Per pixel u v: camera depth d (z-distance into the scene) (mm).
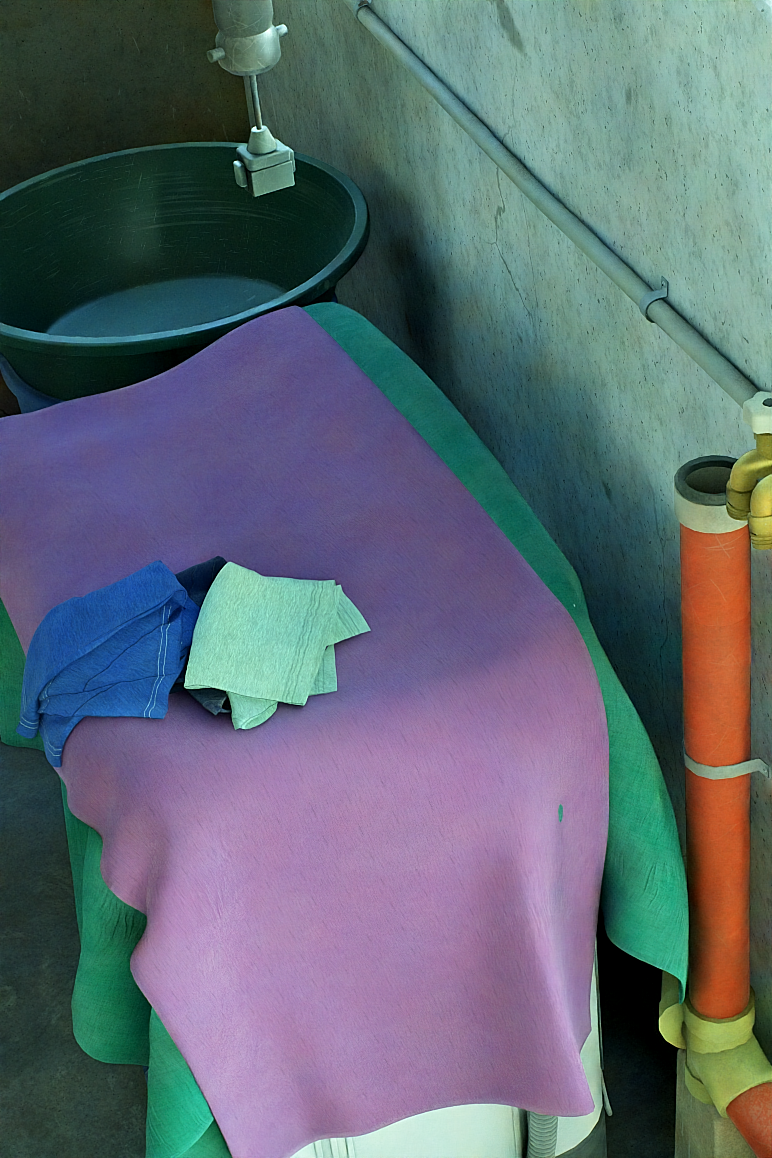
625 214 1999
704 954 2088
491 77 2303
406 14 2577
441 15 2430
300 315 2442
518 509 2053
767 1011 2183
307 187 2911
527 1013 1985
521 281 2388
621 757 1965
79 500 2238
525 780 1891
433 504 2095
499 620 1961
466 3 2324
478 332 2624
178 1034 1908
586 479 2336
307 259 2922
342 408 2263
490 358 2600
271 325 2447
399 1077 2071
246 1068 2010
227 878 1888
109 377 2631
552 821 1931
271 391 2344
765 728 1979
